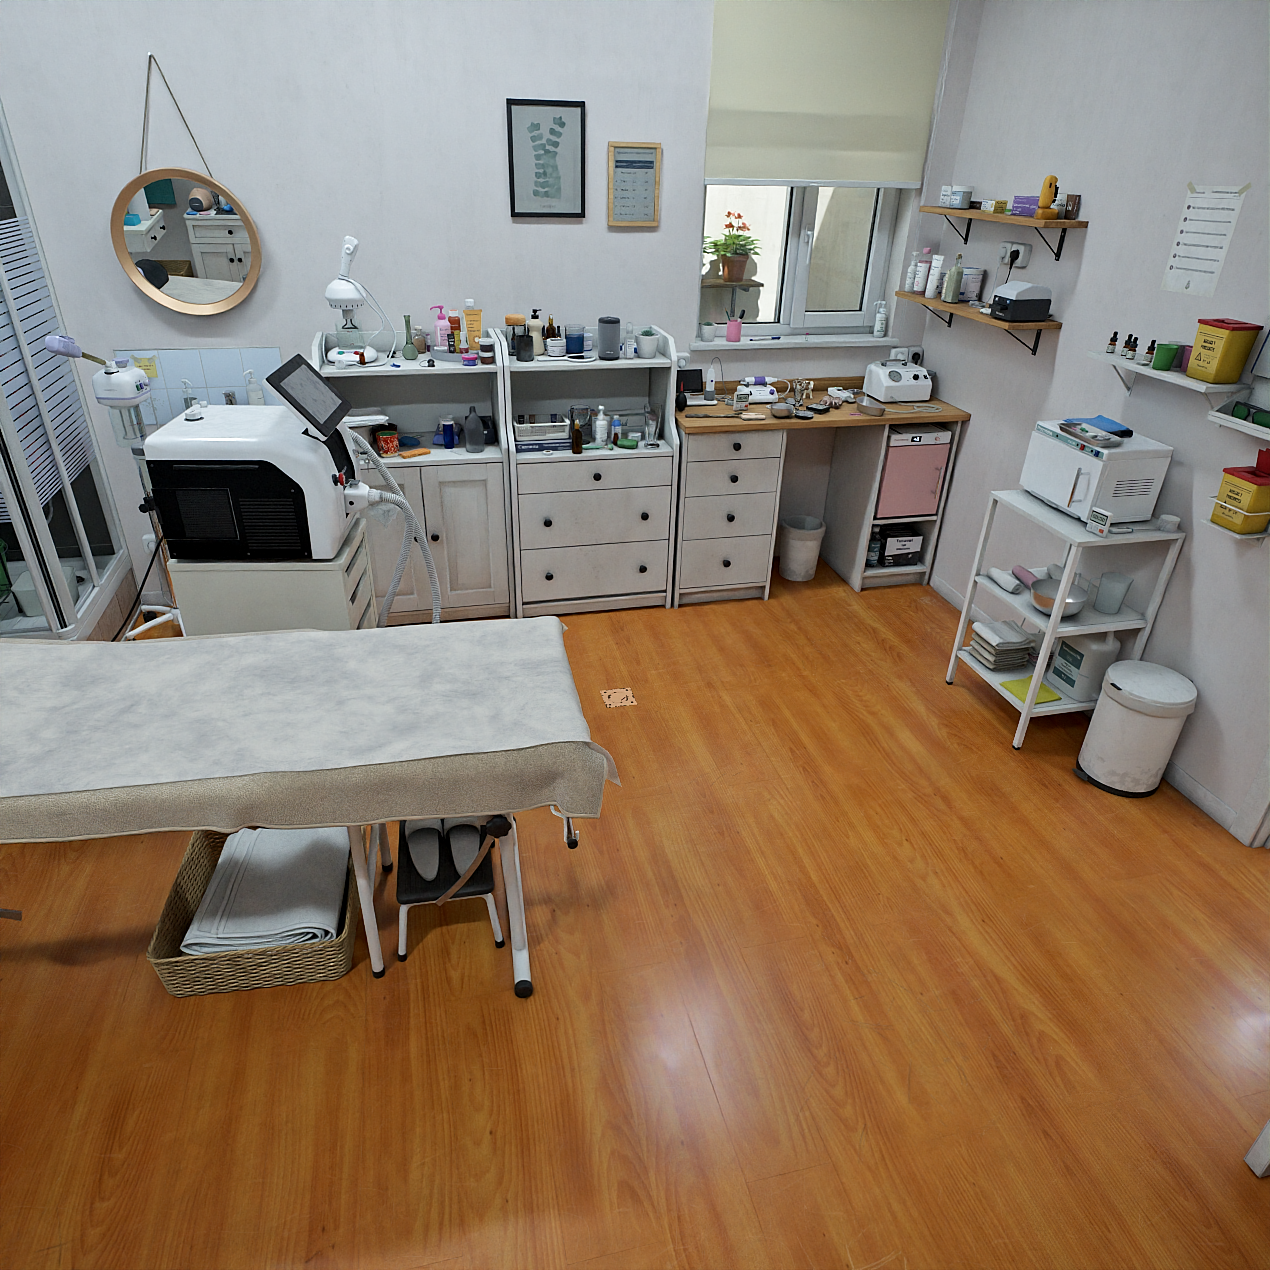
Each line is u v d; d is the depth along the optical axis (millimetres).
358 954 2233
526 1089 1924
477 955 2239
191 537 2462
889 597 4107
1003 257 3445
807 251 3868
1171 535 2747
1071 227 3039
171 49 2951
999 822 2733
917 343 4103
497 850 2574
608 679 3417
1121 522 2825
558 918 2352
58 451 3108
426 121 3220
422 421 3724
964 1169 1793
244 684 1986
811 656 3608
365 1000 2114
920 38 3458
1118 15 2842
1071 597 2978
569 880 2475
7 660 2011
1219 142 2538
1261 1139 1769
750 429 3581
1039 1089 1951
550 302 3631
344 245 3195
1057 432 2857
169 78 2987
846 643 3711
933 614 3964
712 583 3935
